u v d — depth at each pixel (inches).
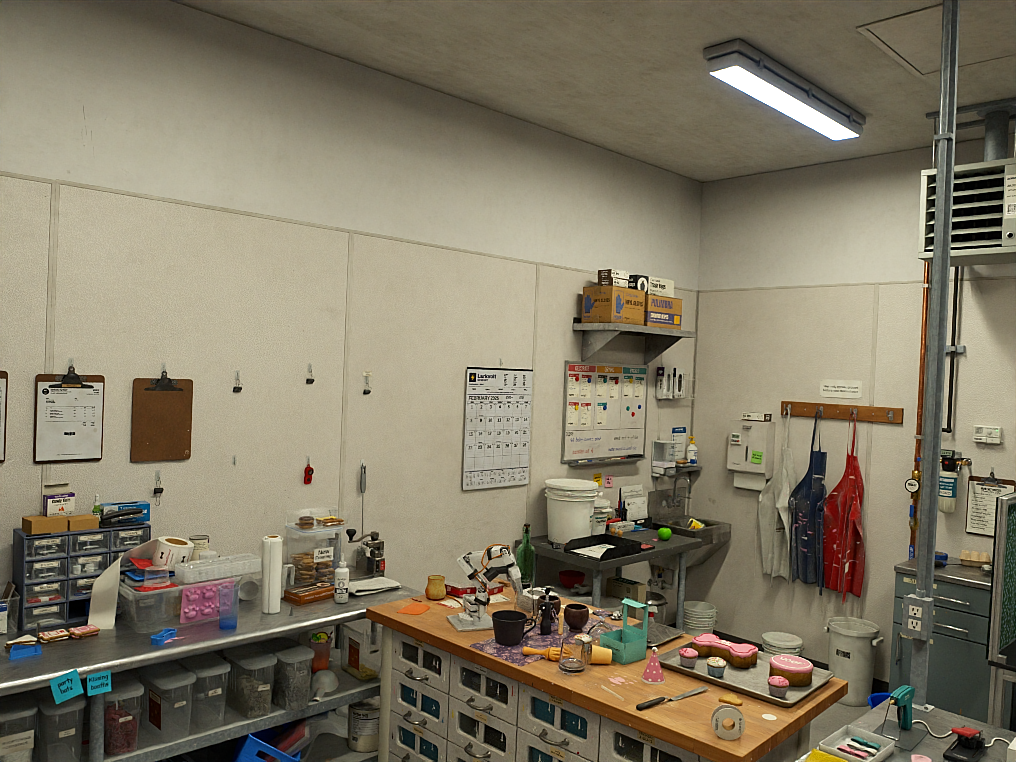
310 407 136.88
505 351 168.33
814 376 192.72
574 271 182.35
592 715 87.96
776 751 87.56
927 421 88.68
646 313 183.62
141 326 116.84
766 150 183.05
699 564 215.48
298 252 134.05
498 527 169.07
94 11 110.37
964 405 168.07
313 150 135.15
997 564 120.14
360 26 124.52
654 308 184.97
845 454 186.77
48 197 107.53
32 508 107.77
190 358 122.11
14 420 105.84
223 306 125.40
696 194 215.28
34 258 106.69
